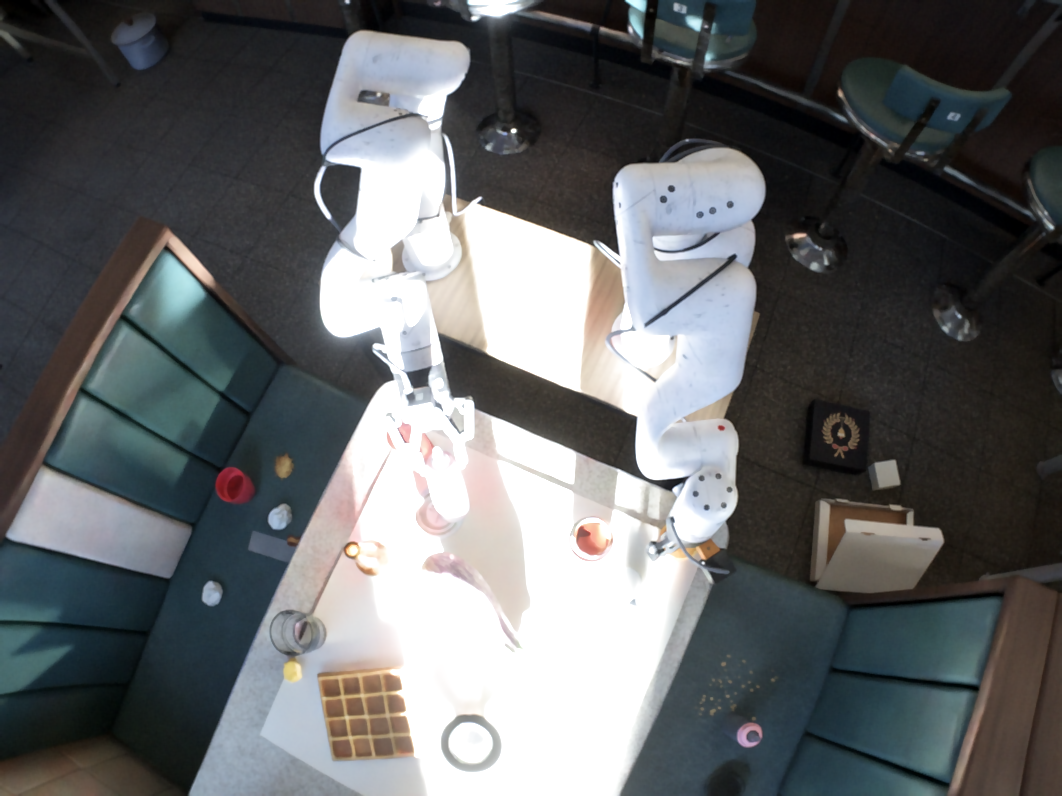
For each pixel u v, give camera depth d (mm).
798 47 1967
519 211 2215
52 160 2437
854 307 2083
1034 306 2094
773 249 2159
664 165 672
